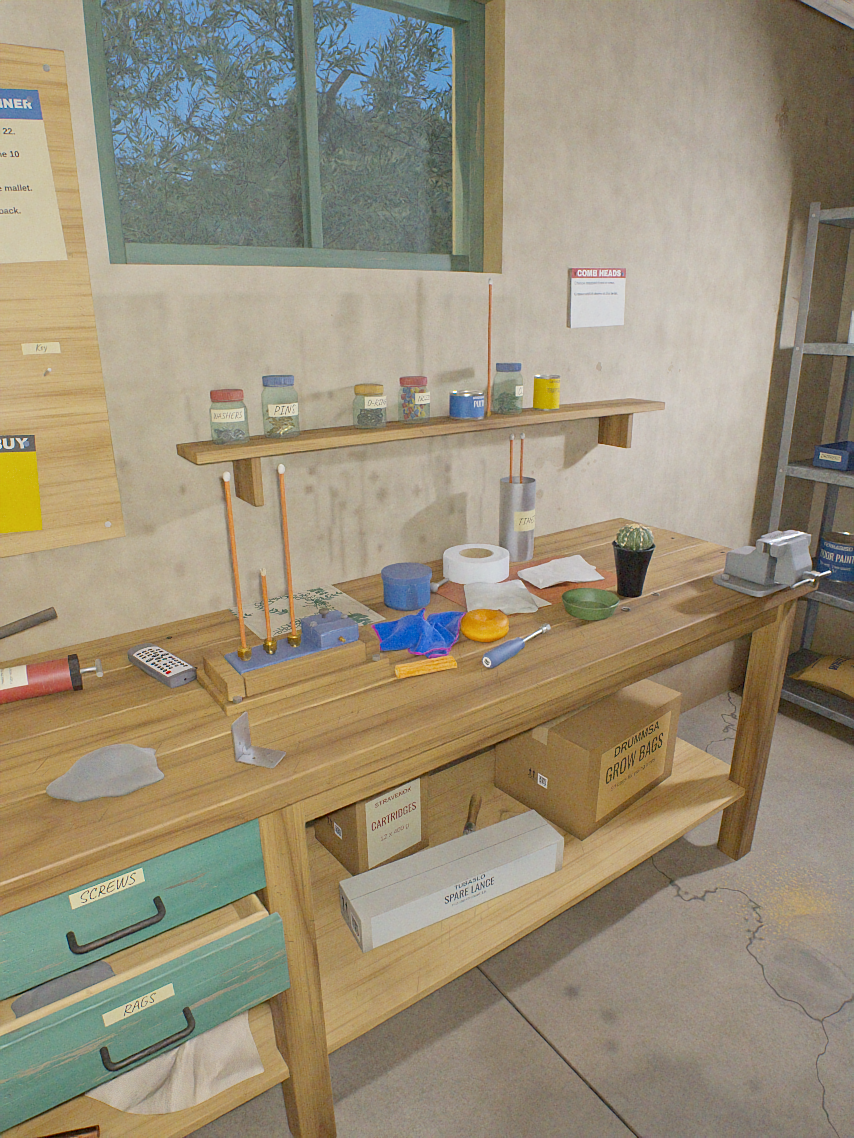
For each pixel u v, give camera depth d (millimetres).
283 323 1441
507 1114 1332
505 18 1532
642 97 1823
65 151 1126
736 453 2491
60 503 1270
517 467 1913
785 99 2156
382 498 1693
